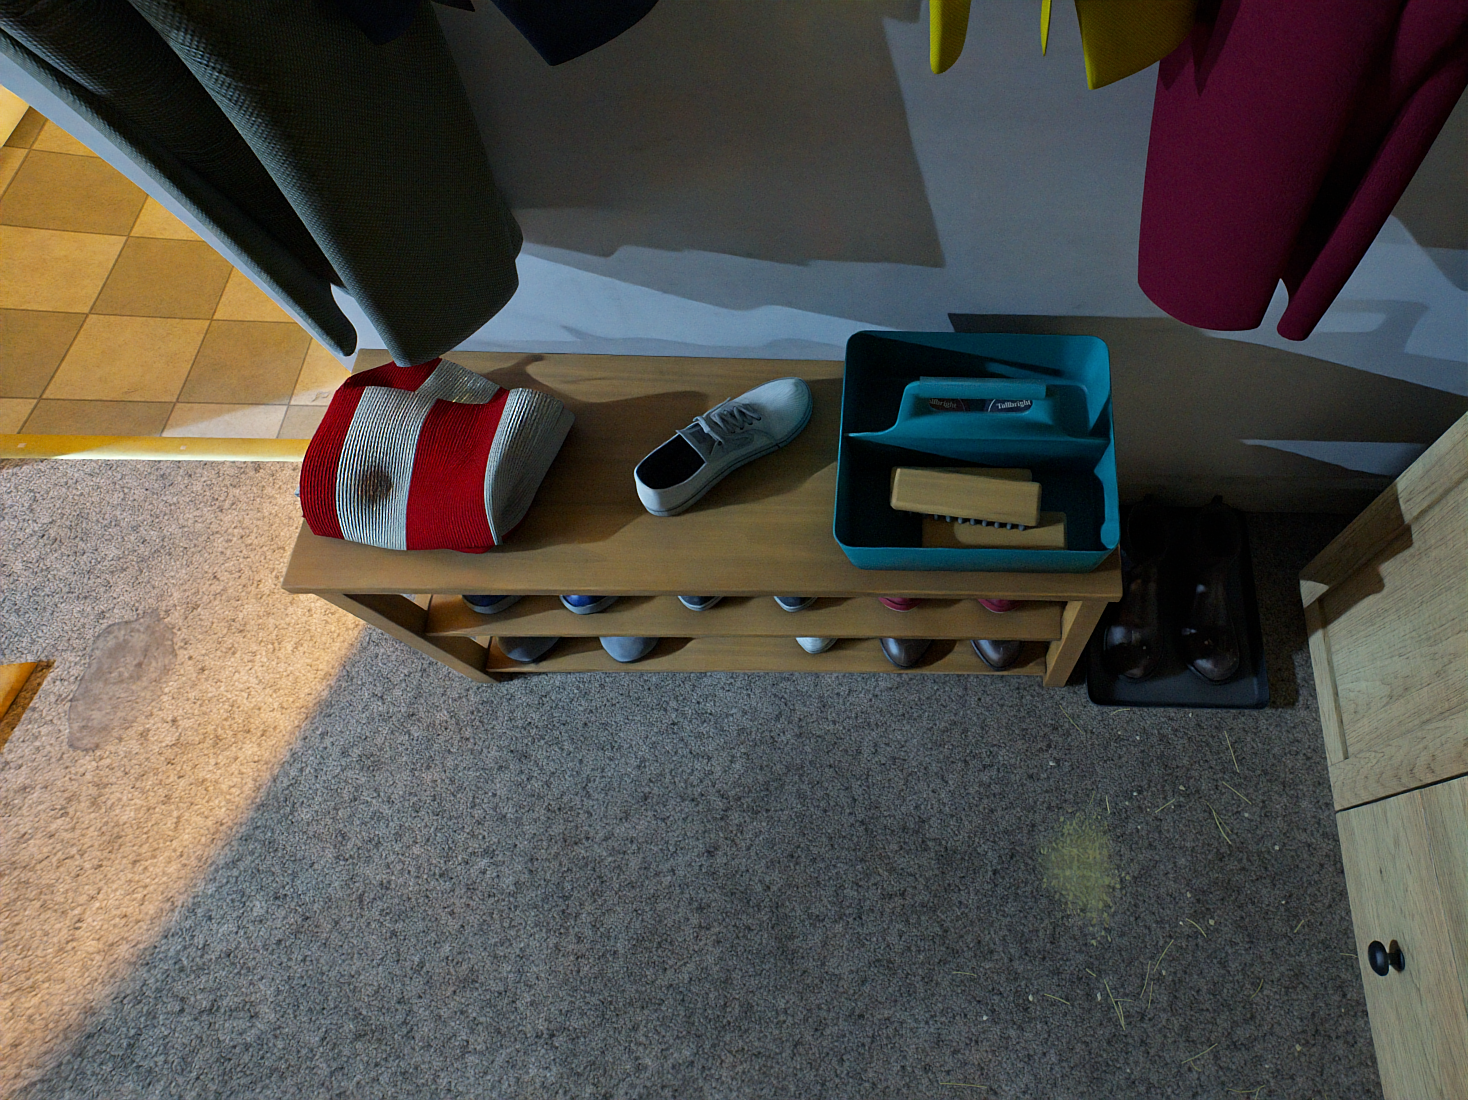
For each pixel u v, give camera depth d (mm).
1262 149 687
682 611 1248
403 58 724
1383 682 1214
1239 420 1348
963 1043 1273
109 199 1781
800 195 943
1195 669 1459
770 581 1044
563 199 954
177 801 1376
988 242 1003
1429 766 1086
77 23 605
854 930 1323
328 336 828
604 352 1203
